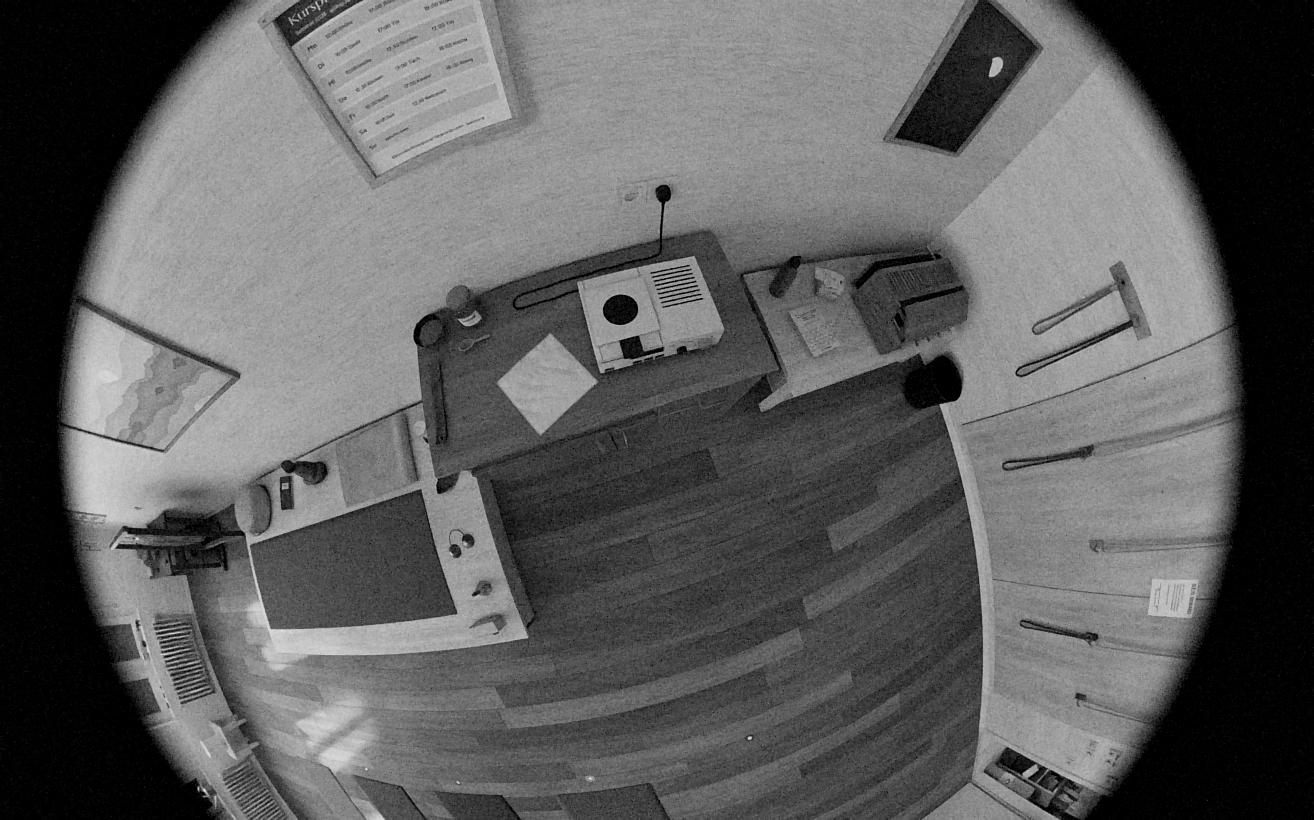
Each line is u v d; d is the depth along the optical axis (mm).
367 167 416
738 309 1000
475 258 845
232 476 1164
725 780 1331
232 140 161
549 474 1673
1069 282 718
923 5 230
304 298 619
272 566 1258
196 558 1140
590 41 374
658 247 1035
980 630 1516
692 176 810
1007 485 1339
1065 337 828
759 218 1067
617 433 1198
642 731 1409
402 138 411
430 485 1442
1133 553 449
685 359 962
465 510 1428
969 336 1450
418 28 224
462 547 1394
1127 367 508
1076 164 417
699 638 1535
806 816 1227
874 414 1793
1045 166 576
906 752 1323
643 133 632
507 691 1426
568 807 1243
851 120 647
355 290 715
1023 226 852
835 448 1746
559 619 1532
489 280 960
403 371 1221
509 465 1124
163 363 336
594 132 594
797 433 1755
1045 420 1029
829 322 1361
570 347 958
